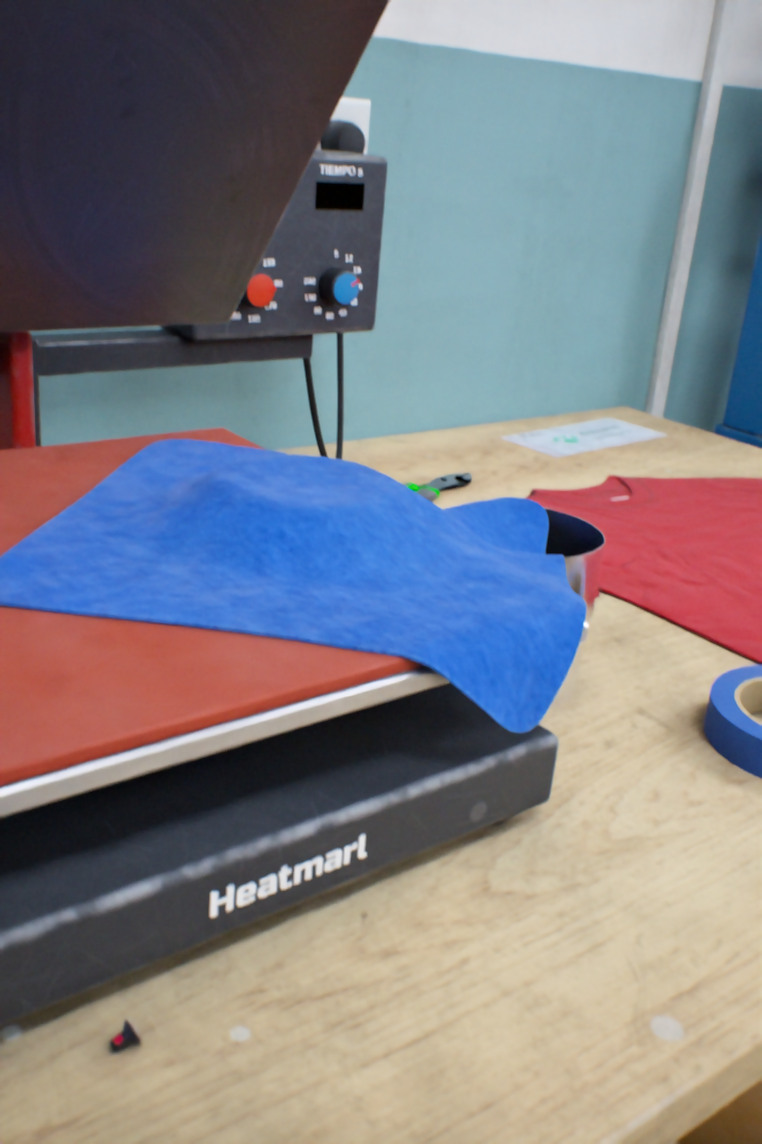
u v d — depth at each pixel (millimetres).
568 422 1465
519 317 1404
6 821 487
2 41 549
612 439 1395
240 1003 474
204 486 651
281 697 479
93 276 721
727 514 1141
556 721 722
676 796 651
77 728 438
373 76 1160
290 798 520
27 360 798
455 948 517
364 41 651
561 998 493
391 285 1266
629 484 1211
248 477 662
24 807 417
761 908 562
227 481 650
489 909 544
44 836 479
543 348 1448
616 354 1539
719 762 691
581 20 1301
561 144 1348
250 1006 473
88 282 724
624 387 1573
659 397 1603
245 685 481
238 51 617
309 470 689
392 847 540
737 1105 1215
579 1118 434
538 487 1189
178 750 452
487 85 1251
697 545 1046
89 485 707
